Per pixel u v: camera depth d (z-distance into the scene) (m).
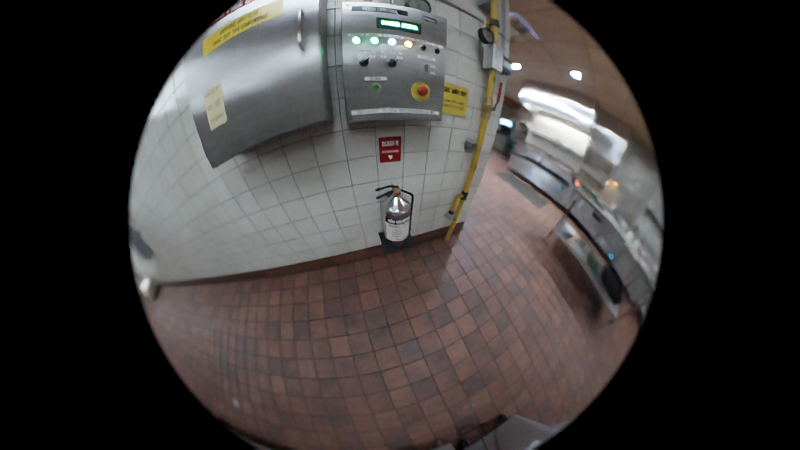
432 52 0.276
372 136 0.595
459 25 0.212
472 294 0.965
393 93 0.380
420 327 0.811
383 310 0.912
